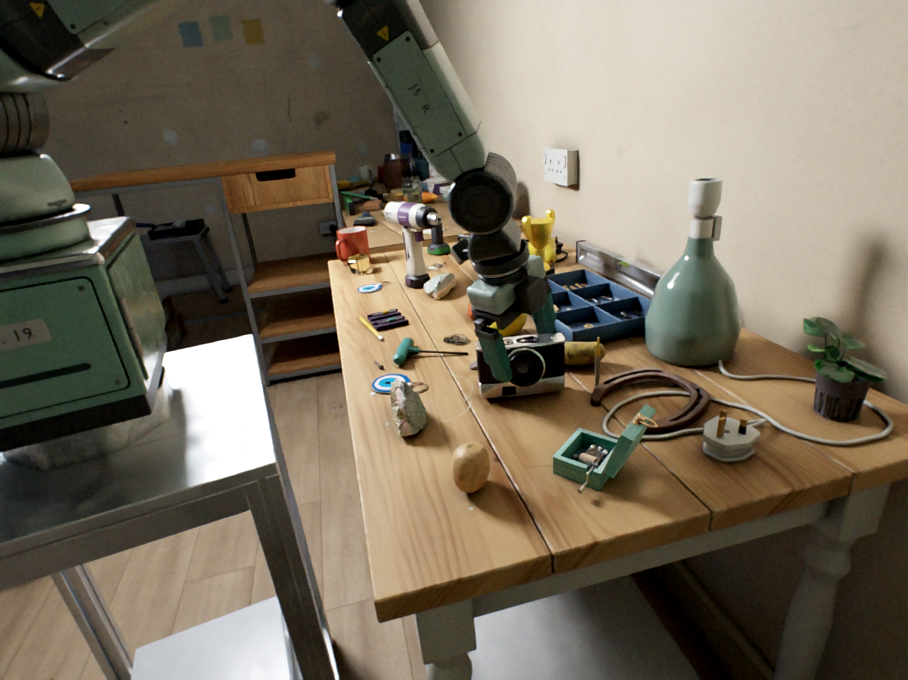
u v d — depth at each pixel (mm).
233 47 3573
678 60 931
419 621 524
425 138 524
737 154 838
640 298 944
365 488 576
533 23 1462
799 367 724
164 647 984
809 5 679
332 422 2137
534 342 690
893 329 648
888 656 734
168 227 3686
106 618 987
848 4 631
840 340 603
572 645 945
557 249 1340
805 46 694
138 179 2045
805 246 748
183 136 3701
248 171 2124
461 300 1103
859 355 697
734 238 876
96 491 556
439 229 1441
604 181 1245
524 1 1493
